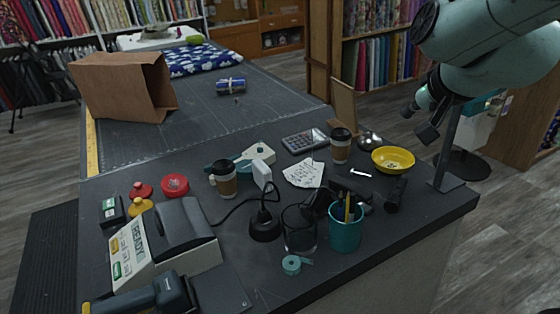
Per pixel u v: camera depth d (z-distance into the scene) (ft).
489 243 5.895
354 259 2.240
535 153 7.296
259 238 2.417
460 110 2.357
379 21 10.504
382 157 3.202
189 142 3.800
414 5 11.022
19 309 5.368
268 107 4.489
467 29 0.976
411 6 10.919
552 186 7.089
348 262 2.222
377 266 2.479
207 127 4.097
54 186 8.327
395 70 11.990
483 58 1.128
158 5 13.010
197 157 3.506
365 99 11.643
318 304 2.300
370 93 11.956
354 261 2.226
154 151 3.677
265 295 2.050
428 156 8.360
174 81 5.707
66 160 9.403
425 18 1.117
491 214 6.496
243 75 5.722
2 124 11.898
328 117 4.108
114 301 1.685
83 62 4.235
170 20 13.734
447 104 1.390
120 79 3.986
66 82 12.680
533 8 0.814
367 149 3.346
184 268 2.105
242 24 15.667
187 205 2.332
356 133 3.572
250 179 3.075
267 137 3.776
